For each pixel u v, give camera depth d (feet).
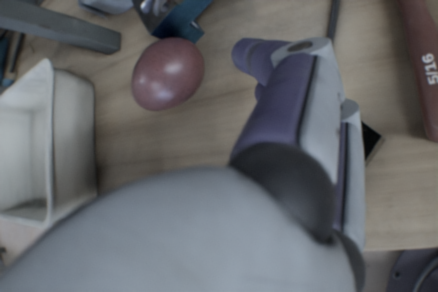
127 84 1.179
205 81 0.966
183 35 0.936
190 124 0.992
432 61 0.530
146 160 1.097
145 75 0.839
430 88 0.536
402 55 0.647
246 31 0.891
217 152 0.930
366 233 0.682
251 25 0.882
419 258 2.817
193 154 0.980
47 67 1.094
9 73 2.051
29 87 1.319
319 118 0.166
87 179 1.208
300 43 0.268
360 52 0.706
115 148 1.201
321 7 0.763
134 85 0.886
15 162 1.601
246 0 0.895
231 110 0.909
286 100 0.177
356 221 0.192
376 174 0.678
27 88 1.328
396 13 0.650
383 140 0.645
